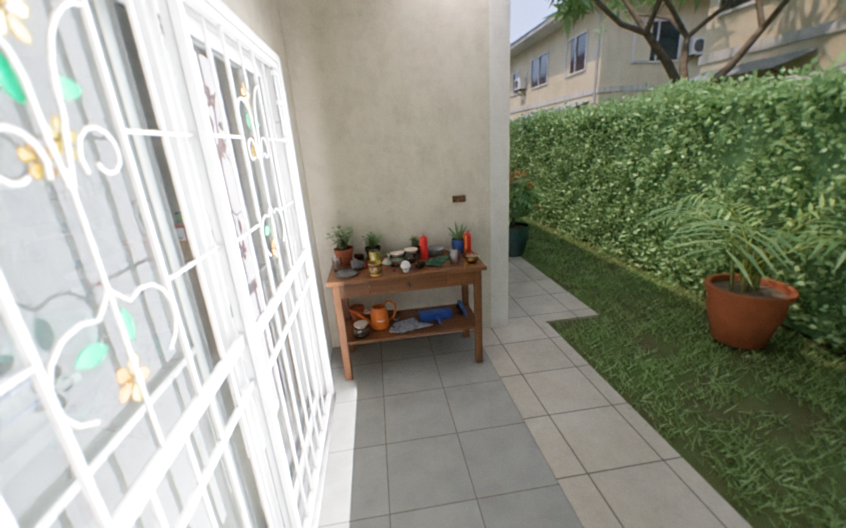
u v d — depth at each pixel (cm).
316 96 242.9
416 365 267.0
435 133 260.0
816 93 245.7
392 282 238.1
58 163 54.0
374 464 186.4
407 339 303.4
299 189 200.4
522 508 159.3
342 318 240.4
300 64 236.2
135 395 67.2
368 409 225.7
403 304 295.8
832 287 252.4
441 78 249.9
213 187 99.9
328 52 236.3
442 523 155.3
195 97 93.1
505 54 250.9
